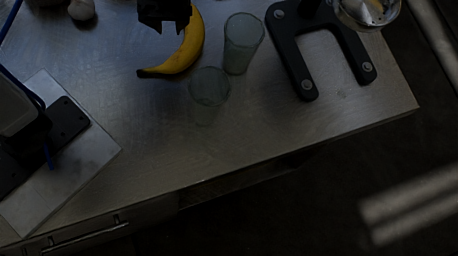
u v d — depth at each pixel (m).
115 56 0.785
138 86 0.772
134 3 0.829
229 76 0.803
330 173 1.677
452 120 1.837
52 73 0.757
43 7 0.800
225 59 0.814
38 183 0.675
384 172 1.710
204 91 0.786
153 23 0.638
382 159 1.728
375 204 1.658
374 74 0.830
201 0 0.852
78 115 0.712
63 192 0.676
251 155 0.756
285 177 1.646
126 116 0.749
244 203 1.590
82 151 0.702
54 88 0.733
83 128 0.709
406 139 1.774
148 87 0.774
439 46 1.963
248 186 1.456
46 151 0.638
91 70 0.770
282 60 0.831
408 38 1.953
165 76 0.785
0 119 0.513
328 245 1.579
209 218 1.554
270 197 1.611
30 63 0.758
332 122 0.800
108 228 0.799
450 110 1.853
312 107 0.805
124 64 0.782
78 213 0.683
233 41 0.830
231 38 0.832
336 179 1.672
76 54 0.776
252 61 0.821
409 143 1.769
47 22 0.790
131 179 0.713
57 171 0.686
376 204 1.659
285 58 0.818
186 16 0.621
